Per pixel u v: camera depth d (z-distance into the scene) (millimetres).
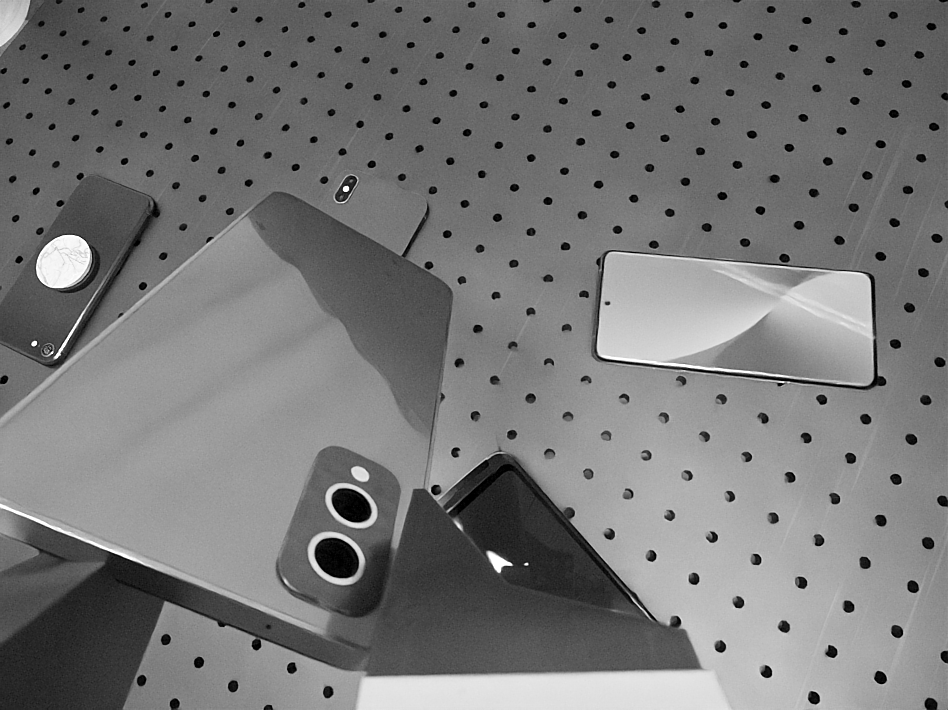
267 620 105
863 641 342
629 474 380
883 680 338
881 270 397
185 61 510
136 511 105
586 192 436
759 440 377
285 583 109
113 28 529
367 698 67
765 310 389
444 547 102
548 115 457
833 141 426
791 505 365
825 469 368
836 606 348
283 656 374
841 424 374
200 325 152
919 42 439
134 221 463
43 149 502
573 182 440
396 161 461
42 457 104
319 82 489
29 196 490
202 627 384
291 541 116
